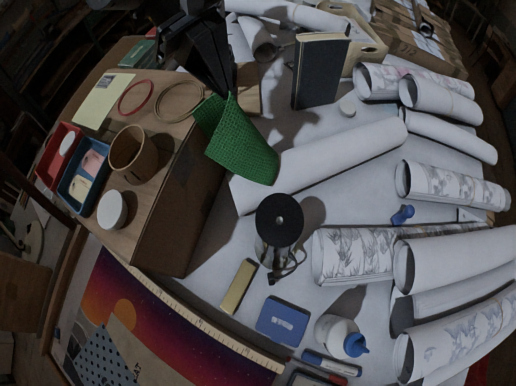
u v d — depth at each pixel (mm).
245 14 651
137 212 261
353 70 547
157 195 269
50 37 1216
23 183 220
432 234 326
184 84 338
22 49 1074
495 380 506
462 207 405
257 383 326
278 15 543
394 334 335
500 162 1191
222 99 294
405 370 231
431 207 420
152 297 397
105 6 128
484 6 1457
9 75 1040
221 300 401
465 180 359
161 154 288
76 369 327
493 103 1509
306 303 386
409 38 577
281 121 538
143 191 270
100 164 291
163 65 654
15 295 281
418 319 258
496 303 189
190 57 234
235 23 749
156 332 371
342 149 419
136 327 375
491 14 1406
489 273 249
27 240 434
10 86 1108
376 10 696
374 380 307
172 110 318
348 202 448
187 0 167
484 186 345
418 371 190
